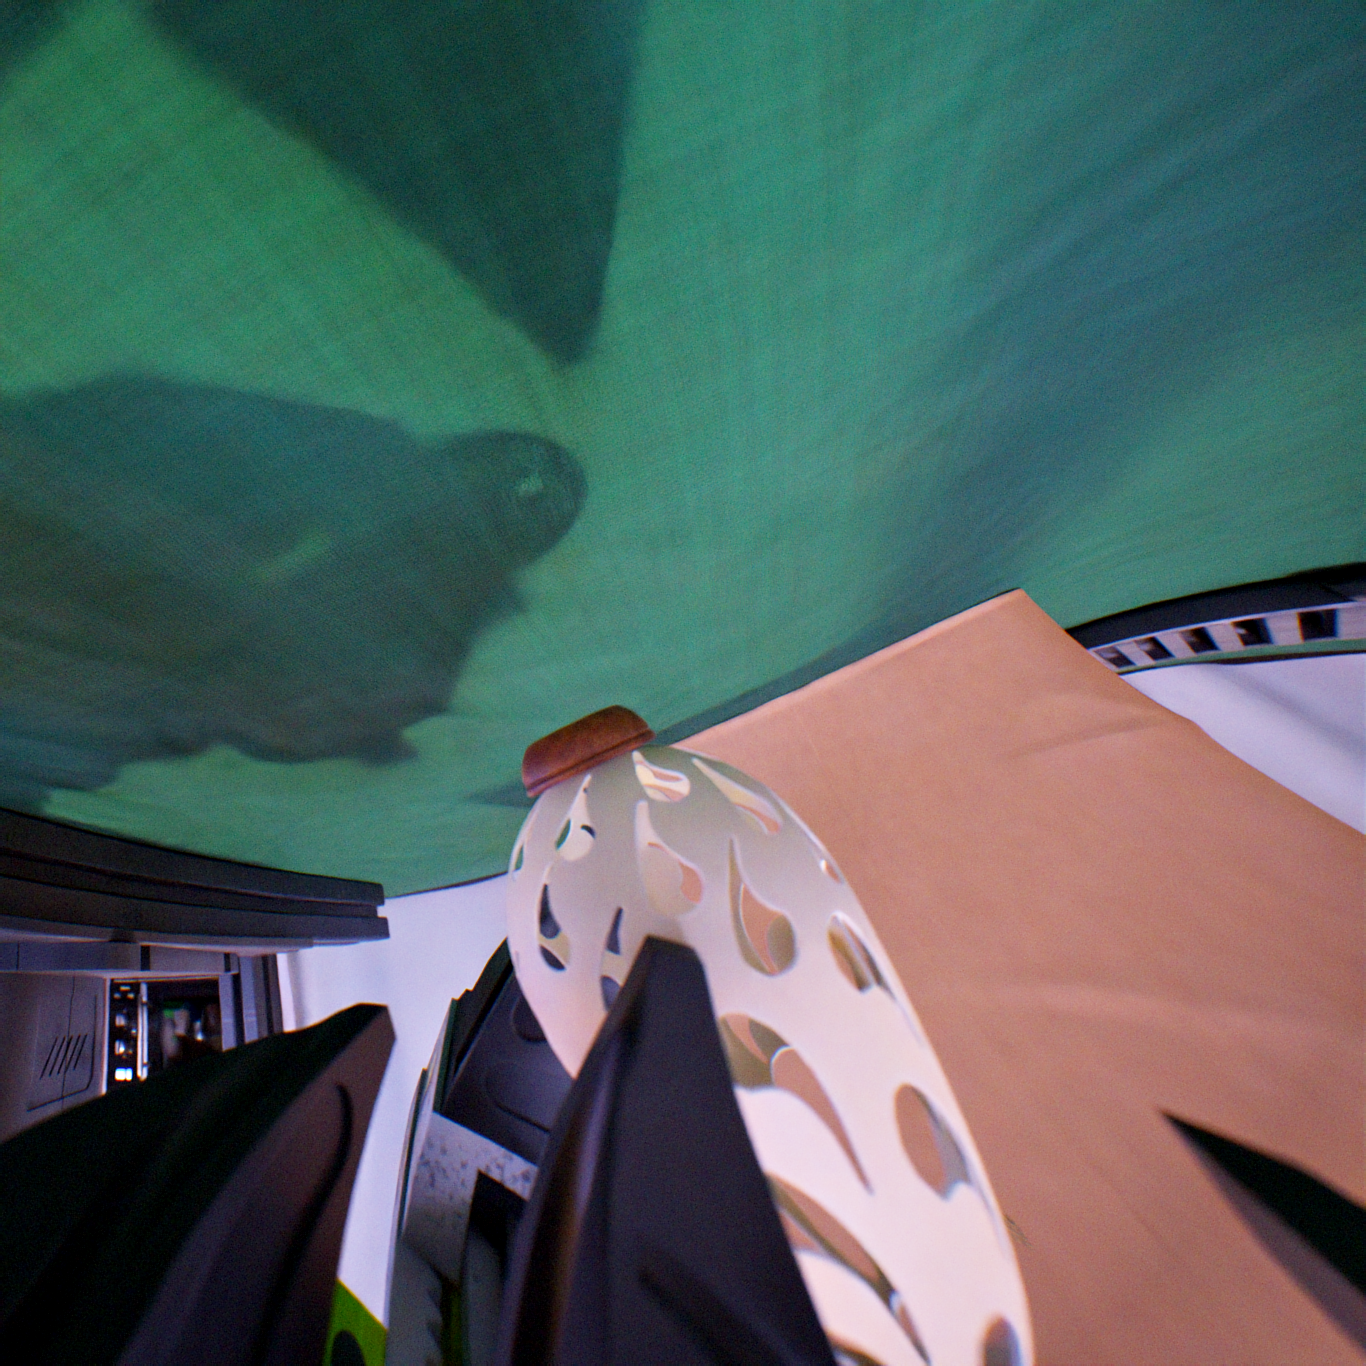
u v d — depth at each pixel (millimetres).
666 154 66
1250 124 70
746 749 225
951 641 197
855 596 166
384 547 113
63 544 102
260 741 175
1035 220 76
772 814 77
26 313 71
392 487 101
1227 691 333
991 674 186
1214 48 62
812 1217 155
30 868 212
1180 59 62
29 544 101
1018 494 138
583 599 137
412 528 110
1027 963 154
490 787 247
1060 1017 149
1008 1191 144
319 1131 51
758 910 194
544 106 61
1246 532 177
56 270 68
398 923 496
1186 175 74
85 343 75
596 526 117
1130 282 87
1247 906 145
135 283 70
